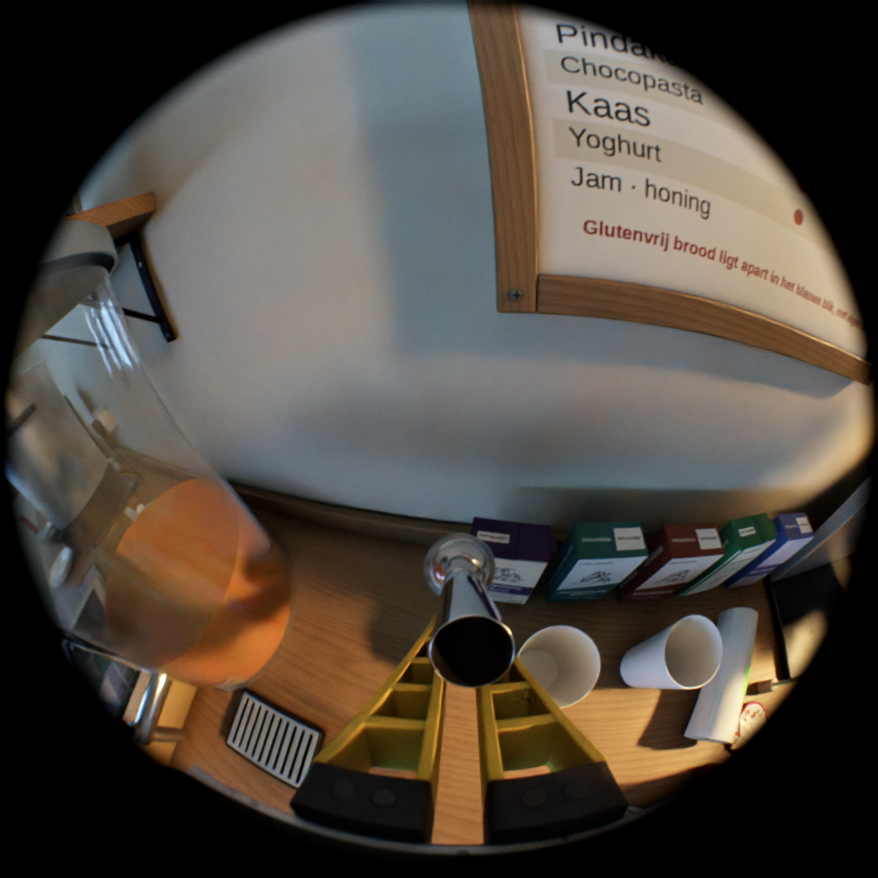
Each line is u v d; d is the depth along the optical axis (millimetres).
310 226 161
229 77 64
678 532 215
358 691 247
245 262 184
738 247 93
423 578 364
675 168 81
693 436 209
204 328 238
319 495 412
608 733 168
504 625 58
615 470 259
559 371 205
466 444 276
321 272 185
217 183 133
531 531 249
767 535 172
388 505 384
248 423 332
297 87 84
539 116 86
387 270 179
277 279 193
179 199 138
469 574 118
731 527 200
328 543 416
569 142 93
